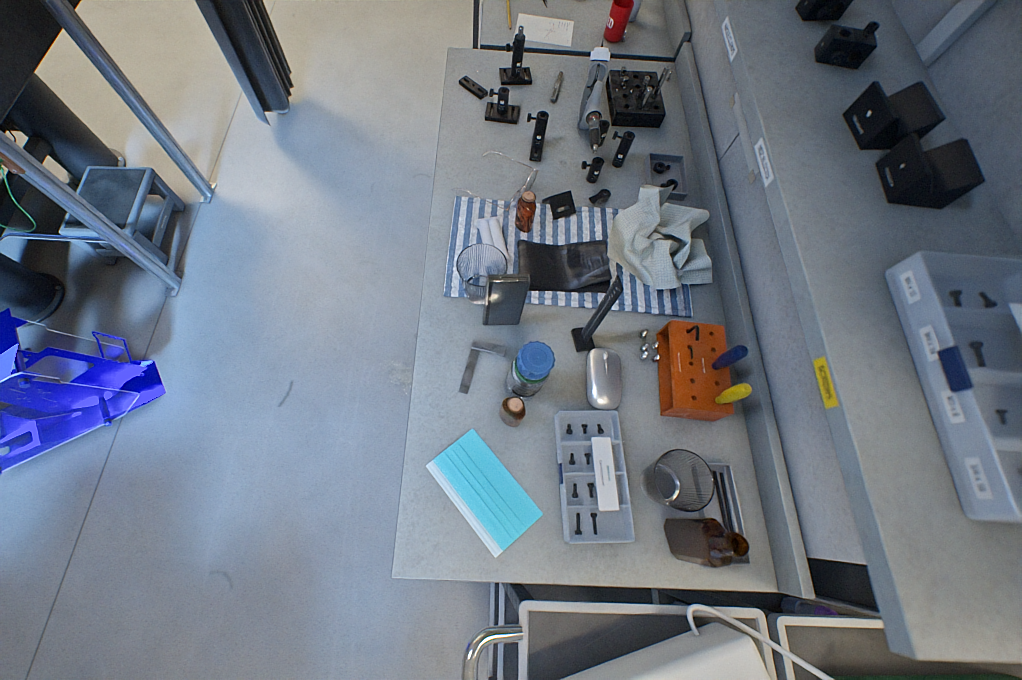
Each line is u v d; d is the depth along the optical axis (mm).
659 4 1145
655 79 975
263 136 2092
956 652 251
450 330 753
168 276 1690
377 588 1380
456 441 678
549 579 612
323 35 2395
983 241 369
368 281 1809
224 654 1296
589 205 874
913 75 451
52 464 1480
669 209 802
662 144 948
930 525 277
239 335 1691
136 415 1556
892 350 325
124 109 2119
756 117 421
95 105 2121
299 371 1646
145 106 1535
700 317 785
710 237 849
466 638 1339
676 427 705
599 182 898
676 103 1001
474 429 689
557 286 782
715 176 852
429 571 609
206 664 1285
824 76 444
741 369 730
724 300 790
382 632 1335
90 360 1357
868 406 307
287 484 1488
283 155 2052
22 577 1349
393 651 1318
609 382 702
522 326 763
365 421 1584
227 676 1276
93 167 1692
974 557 271
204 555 1395
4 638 1288
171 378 1613
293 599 1359
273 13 2449
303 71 2278
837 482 556
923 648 251
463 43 2422
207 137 2074
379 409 1603
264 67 1813
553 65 1032
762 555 636
